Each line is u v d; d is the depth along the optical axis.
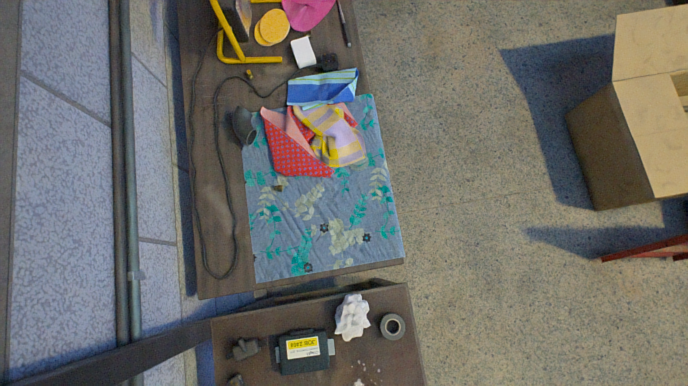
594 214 1.832
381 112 1.955
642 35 1.548
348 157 0.923
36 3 0.564
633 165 1.555
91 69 0.675
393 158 1.897
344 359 0.835
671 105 1.570
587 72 2.010
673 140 1.529
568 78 2.002
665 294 1.746
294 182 0.917
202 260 0.875
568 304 1.735
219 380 0.825
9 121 0.493
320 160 0.930
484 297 1.741
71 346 0.522
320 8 1.027
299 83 0.969
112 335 0.612
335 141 0.903
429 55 2.032
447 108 1.961
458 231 1.812
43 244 0.503
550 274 1.766
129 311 0.659
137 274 0.673
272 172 0.923
